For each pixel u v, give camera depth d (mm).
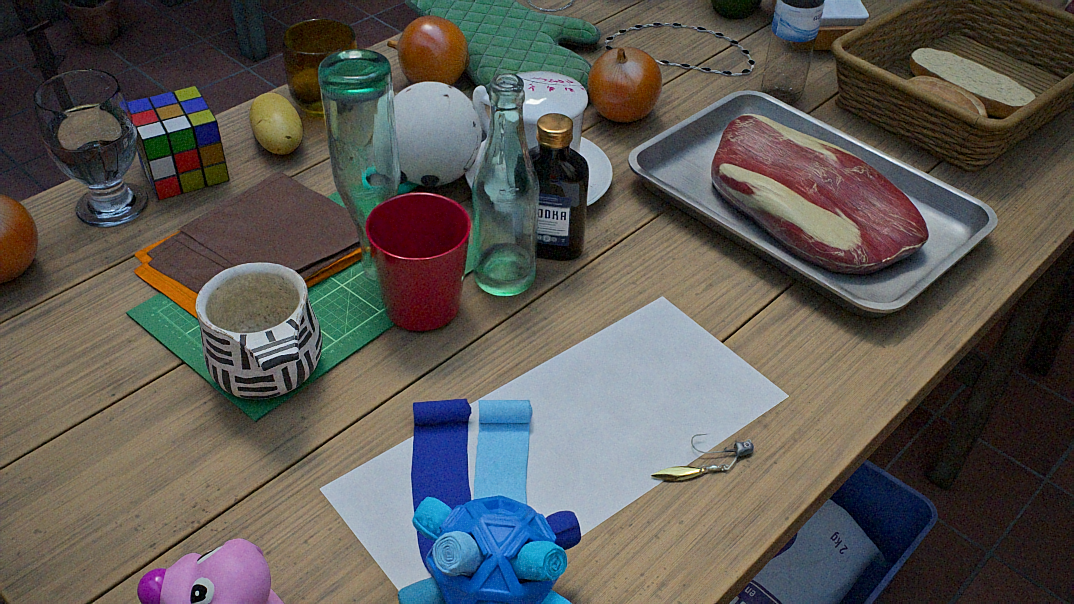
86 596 710
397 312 884
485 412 815
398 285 855
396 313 886
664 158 1084
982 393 1623
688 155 1099
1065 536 1658
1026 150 1124
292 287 838
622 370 874
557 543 684
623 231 1009
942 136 1086
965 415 1653
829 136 1093
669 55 1256
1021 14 1238
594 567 735
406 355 882
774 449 816
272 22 2816
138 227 998
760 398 854
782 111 1124
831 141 1093
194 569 622
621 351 890
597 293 943
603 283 953
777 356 890
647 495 781
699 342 900
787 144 1047
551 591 675
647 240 1000
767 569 1508
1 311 910
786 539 779
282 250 960
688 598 718
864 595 1568
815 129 1102
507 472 791
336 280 944
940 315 931
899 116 1119
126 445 805
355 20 2834
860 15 1237
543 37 1227
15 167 2314
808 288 954
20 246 904
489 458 800
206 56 2679
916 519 1542
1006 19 1253
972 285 962
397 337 897
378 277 871
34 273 947
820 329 915
